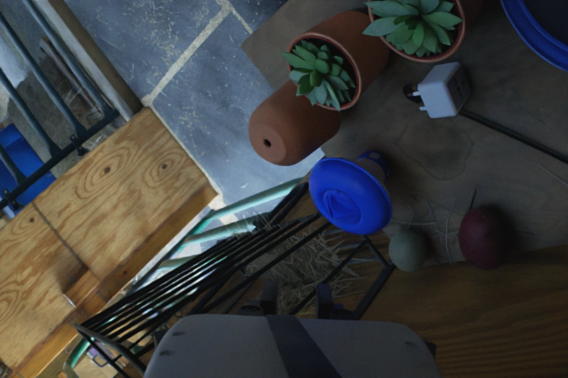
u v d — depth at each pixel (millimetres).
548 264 569
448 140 595
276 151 592
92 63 2782
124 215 2640
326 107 550
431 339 619
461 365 536
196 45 2215
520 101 493
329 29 493
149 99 2807
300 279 1082
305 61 515
